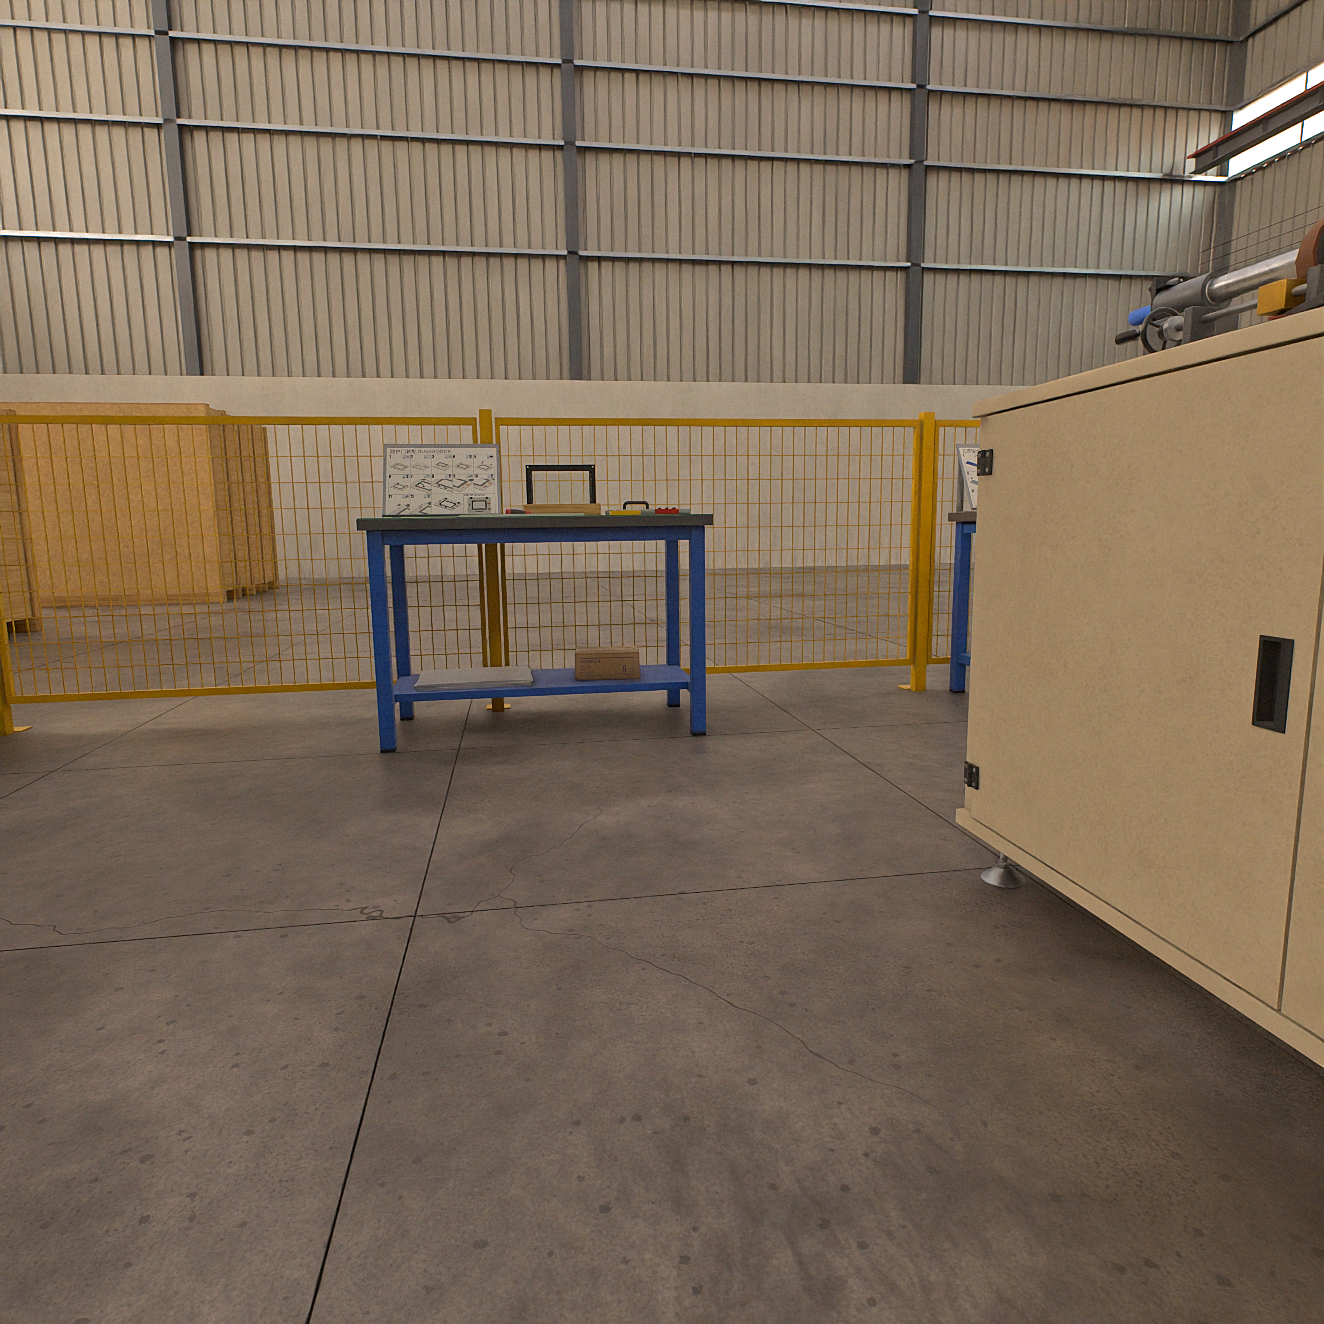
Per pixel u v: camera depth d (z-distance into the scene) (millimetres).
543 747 2932
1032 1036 1247
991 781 1699
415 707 3624
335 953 1524
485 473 3291
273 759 2830
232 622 7168
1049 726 1504
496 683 3090
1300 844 1024
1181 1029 1259
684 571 14103
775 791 2410
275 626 6815
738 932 1579
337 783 2550
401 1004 1357
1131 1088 1130
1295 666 1021
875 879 1805
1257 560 1068
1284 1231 900
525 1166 1008
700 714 3053
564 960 1487
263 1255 890
